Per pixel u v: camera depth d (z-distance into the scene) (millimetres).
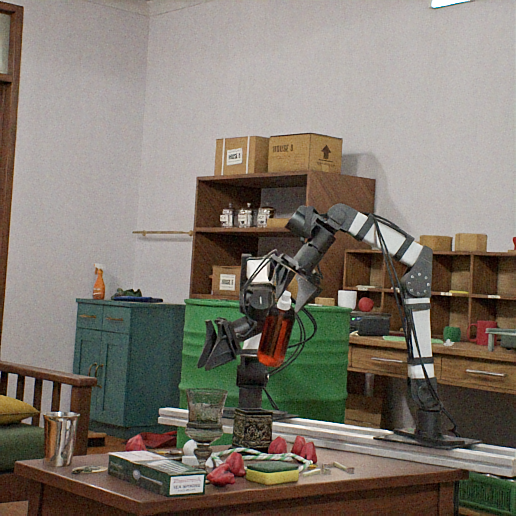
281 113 6175
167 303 6663
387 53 5578
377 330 4666
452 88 5233
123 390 6402
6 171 6605
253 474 2232
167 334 6577
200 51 6808
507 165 4954
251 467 2237
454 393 5087
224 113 6576
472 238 4708
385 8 5614
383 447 2672
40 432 3658
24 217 6684
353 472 2400
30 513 2332
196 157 6759
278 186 6042
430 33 5367
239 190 6133
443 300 4921
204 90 6747
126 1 7099
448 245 4884
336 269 5378
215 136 6627
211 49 6722
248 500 2150
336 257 5378
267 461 2497
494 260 4750
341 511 2357
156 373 6528
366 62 5688
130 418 6413
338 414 3758
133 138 7184
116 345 6511
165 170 7002
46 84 6779
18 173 6658
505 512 3990
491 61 5069
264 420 2586
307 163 5412
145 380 6478
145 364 6477
